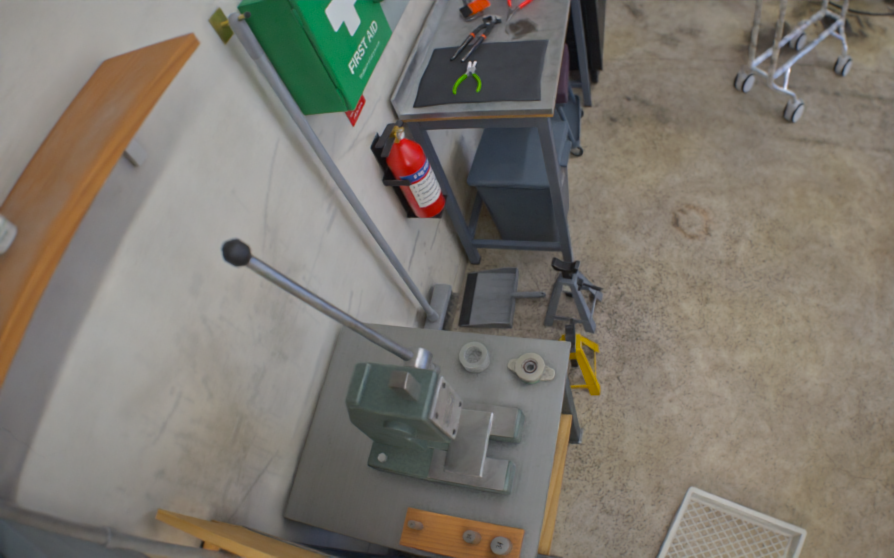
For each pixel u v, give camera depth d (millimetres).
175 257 817
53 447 589
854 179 1982
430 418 757
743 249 1964
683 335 1856
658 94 2500
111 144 486
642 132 2395
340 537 1352
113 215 691
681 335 1858
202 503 872
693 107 2403
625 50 2729
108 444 683
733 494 1529
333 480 1110
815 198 1989
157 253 779
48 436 583
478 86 1493
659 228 2110
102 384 679
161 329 792
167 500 791
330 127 1236
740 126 2277
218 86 874
